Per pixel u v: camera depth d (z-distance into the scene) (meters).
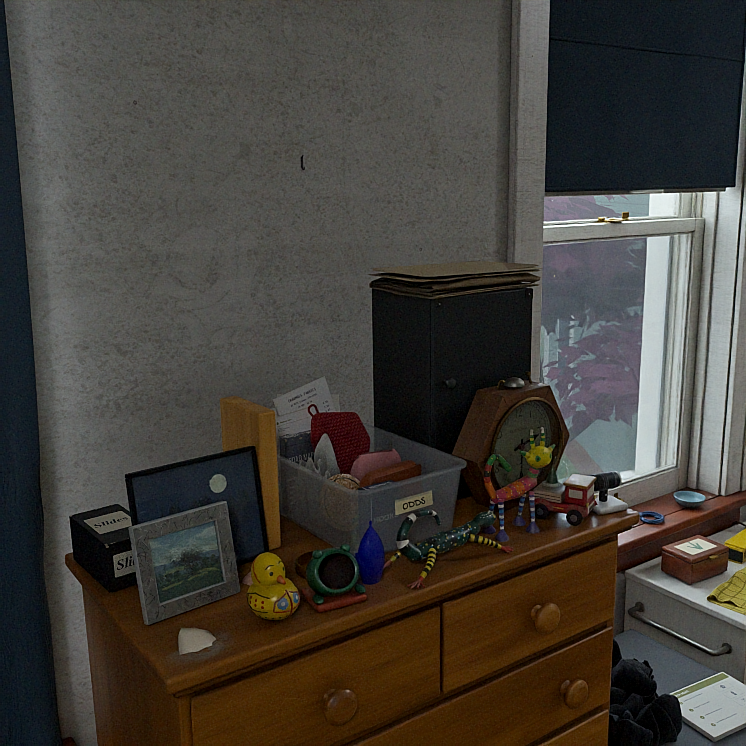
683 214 2.475
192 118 1.422
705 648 2.060
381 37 1.607
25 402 1.250
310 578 1.079
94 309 1.382
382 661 1.130
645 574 2.270
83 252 1.356
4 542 1.274
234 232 1.501
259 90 1.483
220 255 1.493
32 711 1.310
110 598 1.119
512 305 1.432
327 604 1.072
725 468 2.531
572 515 1.326
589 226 2.182
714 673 1.948
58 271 1.339
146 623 1.043
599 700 1.431
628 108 2.053
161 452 1.492
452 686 1.217
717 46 2.210
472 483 1.393
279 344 1.593
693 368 2.552
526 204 1.871
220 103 1.446
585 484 1.320
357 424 1.429
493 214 1.846
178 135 1.413
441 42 1.689
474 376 1.413
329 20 1.538
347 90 1.584
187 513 1.081
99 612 1.218
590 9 1.924
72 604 1.446
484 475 1.272
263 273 1.548
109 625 1.182
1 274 1.210
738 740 1.716
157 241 1.423
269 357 1.585
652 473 2.534
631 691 1.732
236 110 1.465
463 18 1.710
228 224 1.492
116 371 1.421
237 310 1.531
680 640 2.115
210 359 1.516
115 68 1.337
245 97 1.470
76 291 1.361
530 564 1.254
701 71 2.188
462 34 1.715
